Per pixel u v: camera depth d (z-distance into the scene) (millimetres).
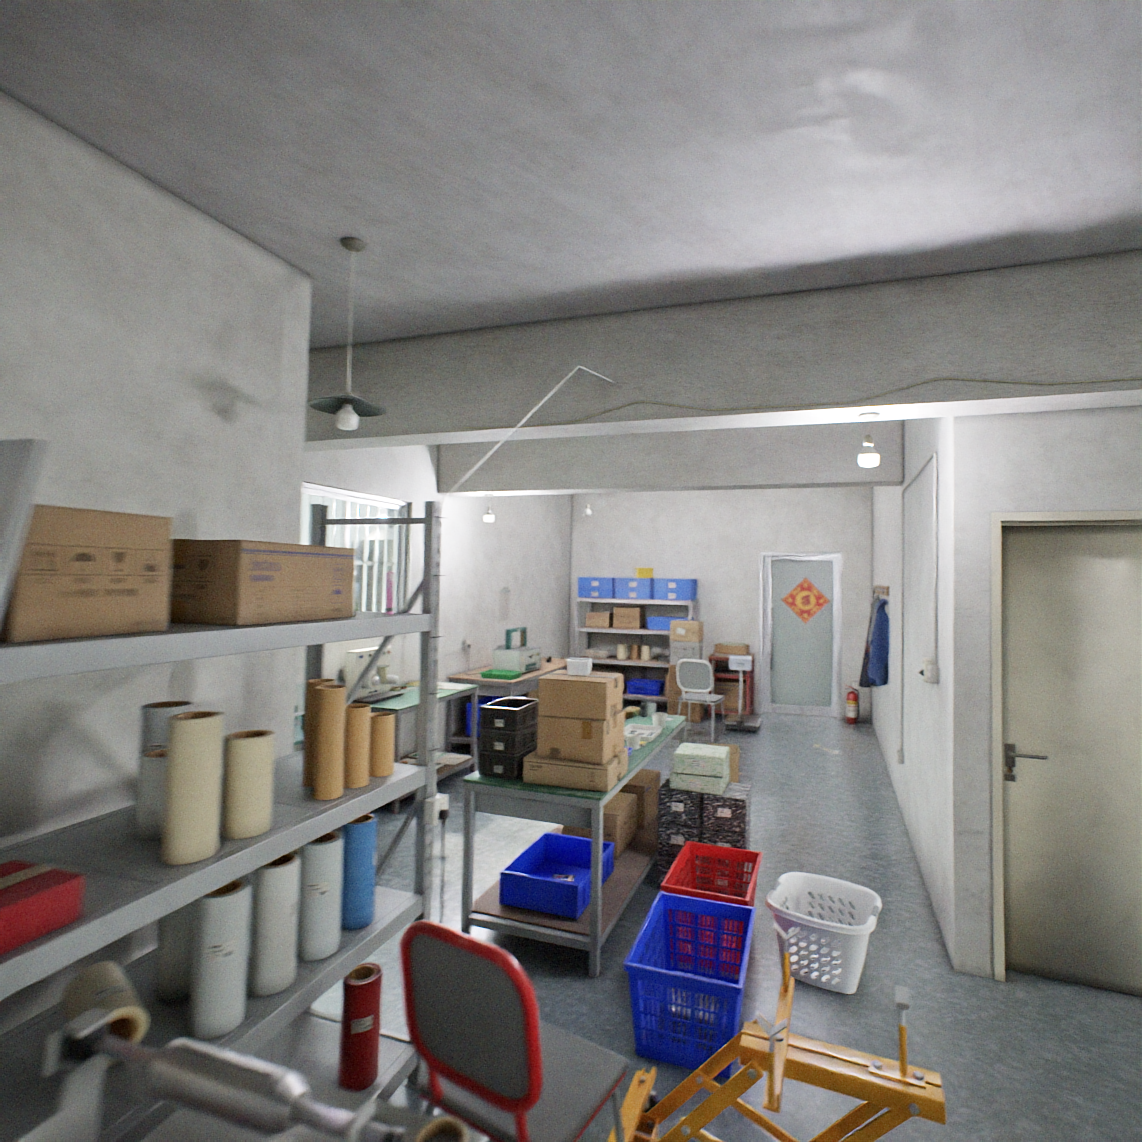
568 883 3114
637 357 3346
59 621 1277
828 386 3038
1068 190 2278
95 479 2148
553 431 3617
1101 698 2976
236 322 2656
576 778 3063
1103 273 2708
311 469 4891
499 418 3587
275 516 2851
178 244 2420
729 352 3195
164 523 1475
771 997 2807
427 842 2328
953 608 3098
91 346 2137
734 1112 2207
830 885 3230
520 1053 1497
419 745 2340
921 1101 1688
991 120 1941
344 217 2524
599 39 1669
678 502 9360
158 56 1768
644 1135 2014
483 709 3221
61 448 2055
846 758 6641
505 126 1996
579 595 9268
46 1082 1466
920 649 4162
